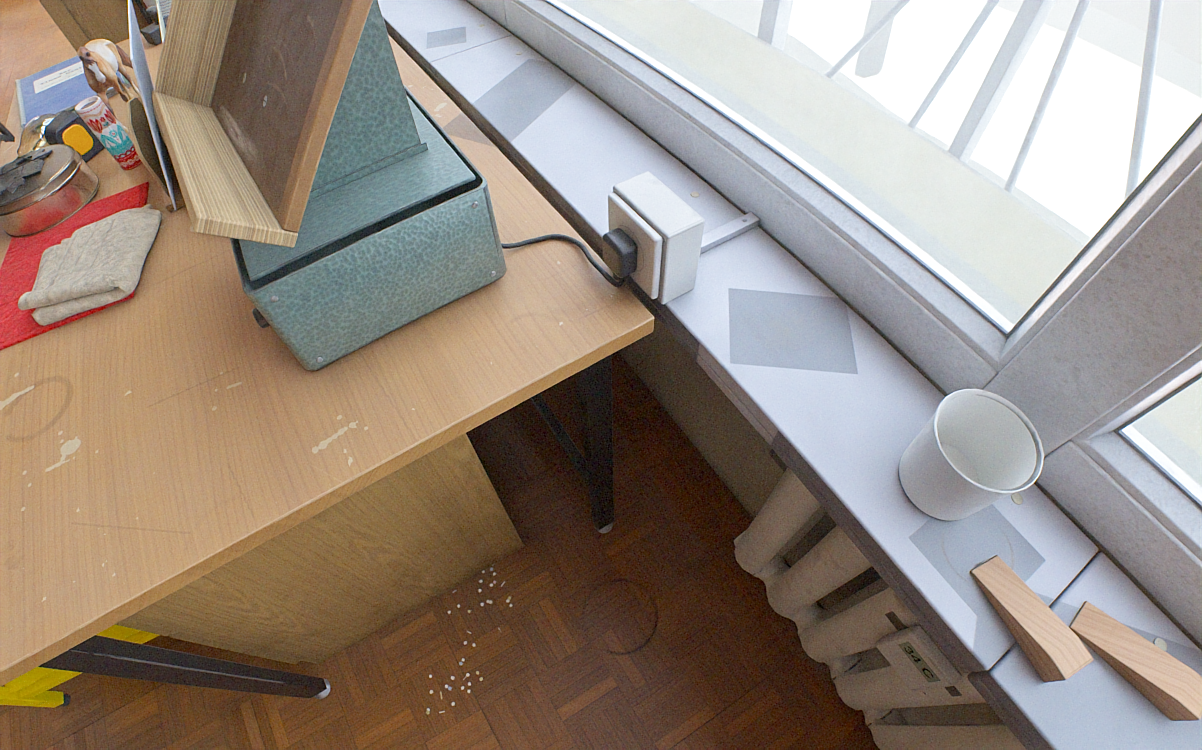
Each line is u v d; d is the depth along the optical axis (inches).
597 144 29.37
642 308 22.97
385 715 39.29
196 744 38.00
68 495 19.26
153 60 40.50
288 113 14.20
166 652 24.73
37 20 129.54
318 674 40.94
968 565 16.68
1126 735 13.60
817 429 19.66
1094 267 13.42
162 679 24.98
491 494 35.61
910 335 20.50
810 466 19.02
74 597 17.08
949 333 18.80
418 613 43.51
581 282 23.88
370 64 17.03
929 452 16.22
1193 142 10.49
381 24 16.27
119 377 22.33
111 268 24.22
